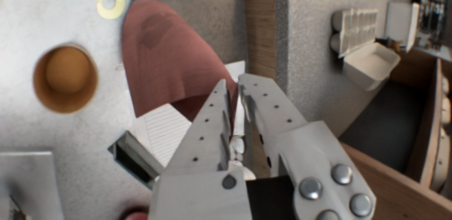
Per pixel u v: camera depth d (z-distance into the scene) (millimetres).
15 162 162
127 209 318
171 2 241
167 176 63
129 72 179
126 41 182
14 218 136
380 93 979
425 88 936
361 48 484
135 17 187
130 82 181
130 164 269
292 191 58
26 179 176
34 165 181
